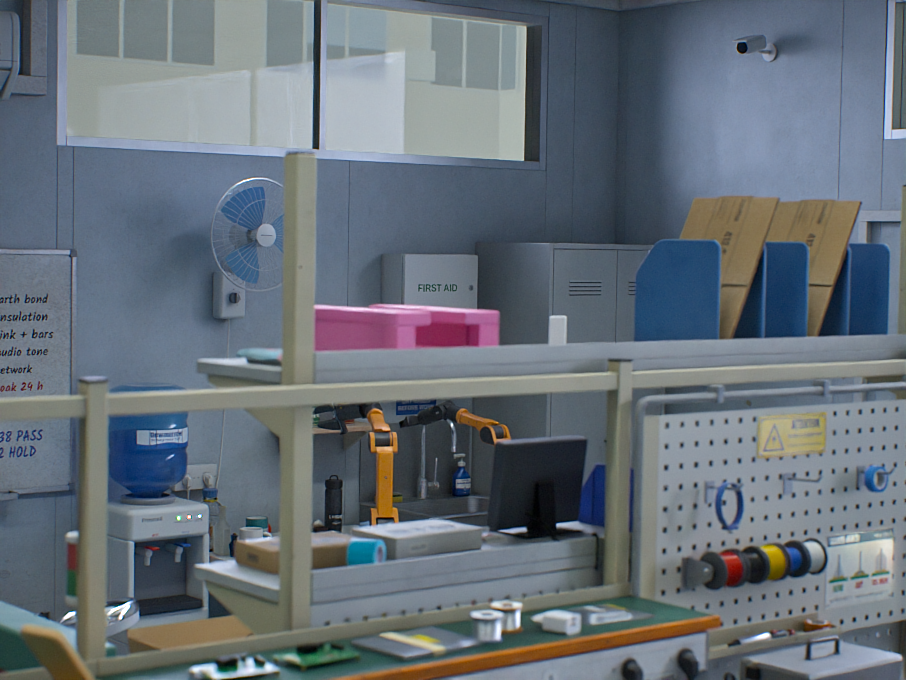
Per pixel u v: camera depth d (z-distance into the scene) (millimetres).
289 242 2825
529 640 2851
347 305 6853
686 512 3321
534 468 3441
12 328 5987
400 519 6723
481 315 3067
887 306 3815
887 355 3747
